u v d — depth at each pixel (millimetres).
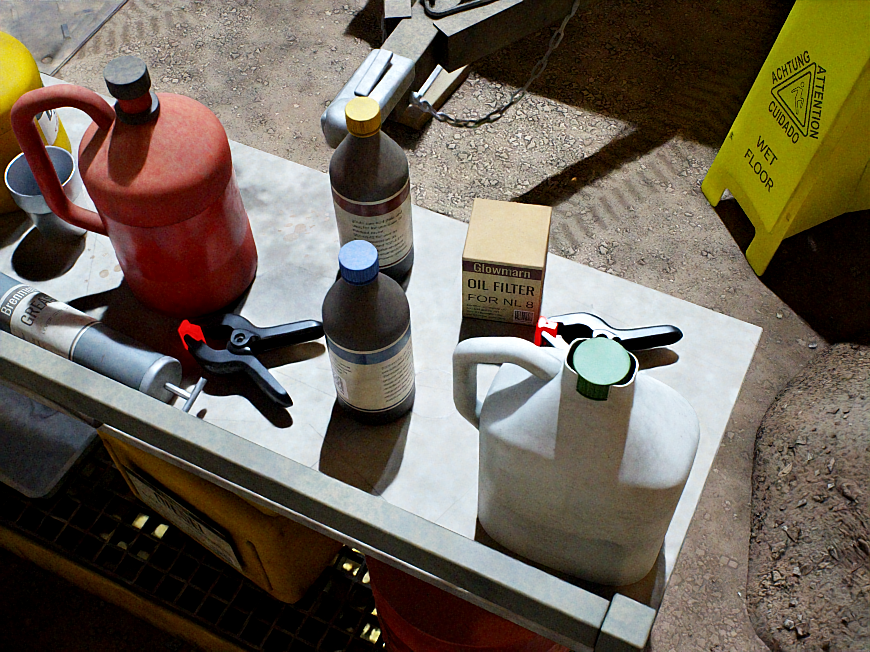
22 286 1127
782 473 1859
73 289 1189
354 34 2692
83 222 1118
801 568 1751
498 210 1096
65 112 1360
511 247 1067
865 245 2243
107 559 1765
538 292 1086
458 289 1175
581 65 2600
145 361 1061
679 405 829
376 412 1048
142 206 1000
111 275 1200
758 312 2148
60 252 1222
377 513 855
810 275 2200
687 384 1094
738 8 2710
